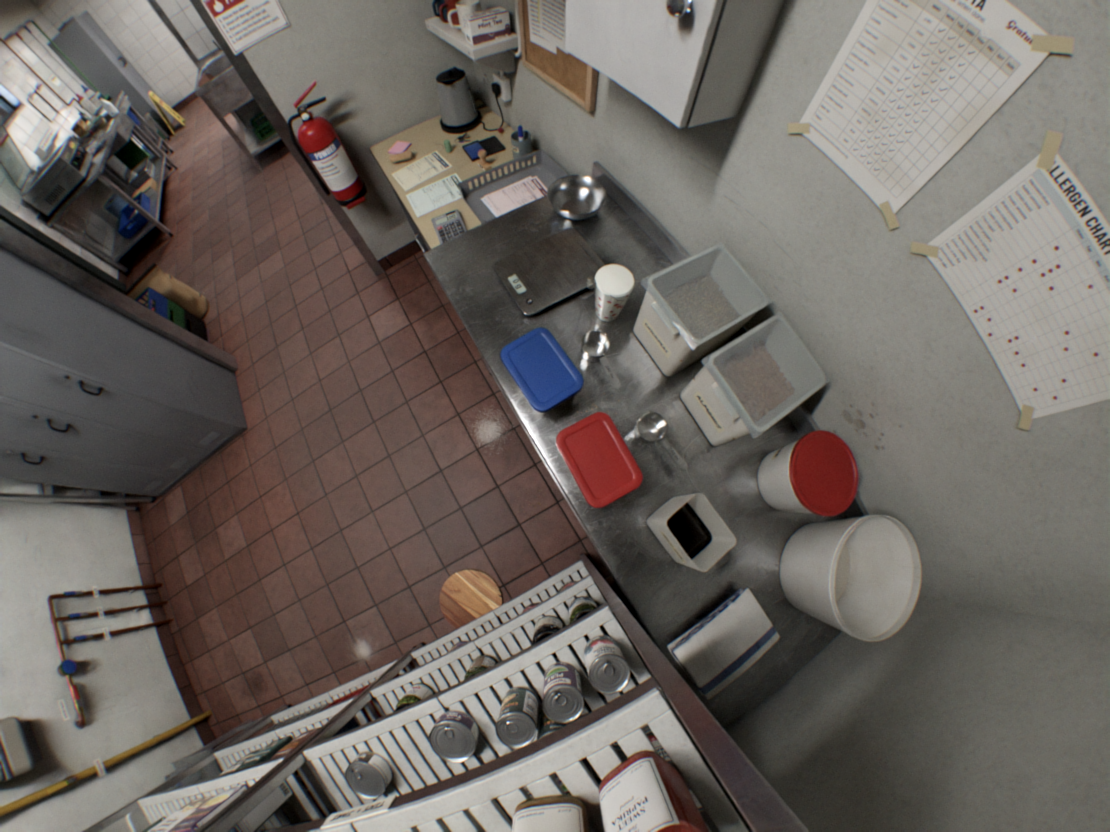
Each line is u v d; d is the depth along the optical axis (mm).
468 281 902
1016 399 294
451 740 590
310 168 1100
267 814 490
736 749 193
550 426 808
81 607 1052
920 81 218
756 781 158
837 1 227
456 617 1510
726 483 764
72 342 797
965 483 417
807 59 316
